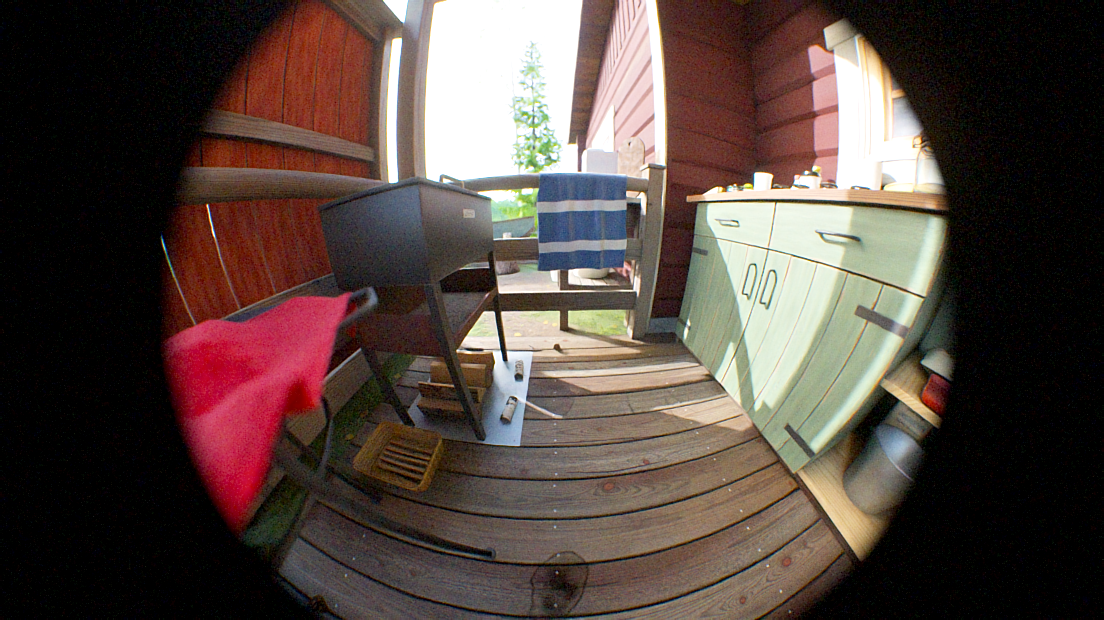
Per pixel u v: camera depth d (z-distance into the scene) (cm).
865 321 21.5
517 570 27.3
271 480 16.2
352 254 36.8
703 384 85.4
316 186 35.0
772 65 50.3
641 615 16.4
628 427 69.1
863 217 20.0
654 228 100.9
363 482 39.6
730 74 67.3
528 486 49.4
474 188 91.5
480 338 129.4
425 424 66.4
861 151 28.0
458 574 24.3
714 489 42.3
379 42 44.2
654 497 43.6
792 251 42.6
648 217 98.7
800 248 39.6
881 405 25.7
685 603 16.5
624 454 58.8
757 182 67.0
